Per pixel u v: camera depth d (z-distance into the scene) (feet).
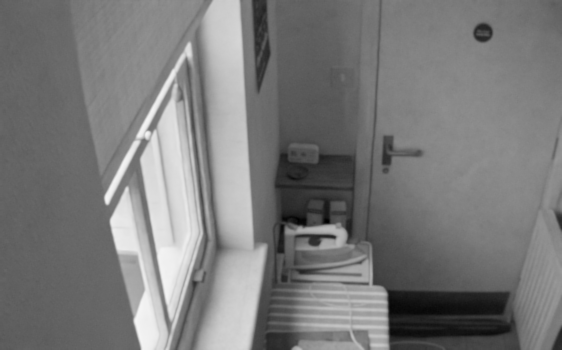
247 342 5.153
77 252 1.885
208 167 5.637
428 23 7.253
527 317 8.493
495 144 8.059
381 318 6.198
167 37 3.283
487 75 7.531
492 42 7.281
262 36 6.147
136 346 2.483
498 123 7.882
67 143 1.792
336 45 7.547
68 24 1.747
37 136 1.595
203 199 5.627
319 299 6.462
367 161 8.378
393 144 8.231
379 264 9.413
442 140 8.116
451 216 8.783
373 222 8.980
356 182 8.558
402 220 8.908
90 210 1.988
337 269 6.911
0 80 1.381
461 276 9.399
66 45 1.745
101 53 2.362
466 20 7.171
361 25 7.311
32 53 1.536
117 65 2.549
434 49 7.429
